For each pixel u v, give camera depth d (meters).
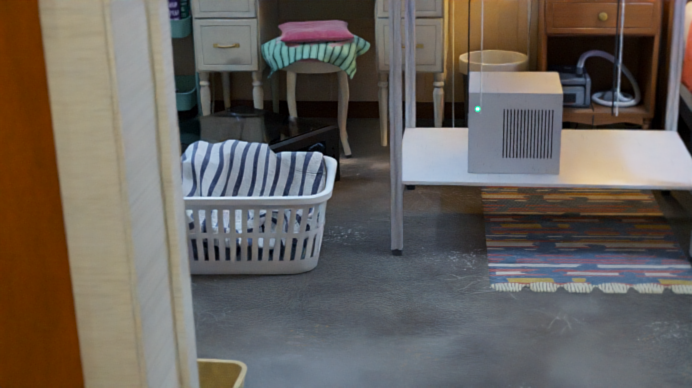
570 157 3.320
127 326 1.045
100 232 1.010
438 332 2.738
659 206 3.536
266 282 3.055
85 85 0.962
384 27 4.049
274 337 2.737
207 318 2.849
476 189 3.739
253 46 4.137
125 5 0.986
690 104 3.878
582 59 4.142
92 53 0.952
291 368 2.583
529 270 3.074
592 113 4.117
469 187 3.760
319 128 3.739
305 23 4.101
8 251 1.042
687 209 3.503
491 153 3.176
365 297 2.945
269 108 4.660
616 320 2.772
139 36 1.029
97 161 0.987
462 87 4.533
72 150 0.982
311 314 2.855
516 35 4.430
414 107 3.646
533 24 4.404
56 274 1.044
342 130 4.084
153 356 1.093
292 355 2.644
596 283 2.978
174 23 4.254
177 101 4.366
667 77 4.176
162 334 1.124
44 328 1.067
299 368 2.582
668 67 4.162
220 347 2.693
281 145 3.577
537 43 4.392
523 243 3.262
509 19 4.410
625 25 3.971
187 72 4.662
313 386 2.500
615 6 3.952
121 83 0.980
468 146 3.178
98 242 1.014
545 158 3.159
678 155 3.311
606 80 4.428
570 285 2.980
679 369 2.523
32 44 0.966
